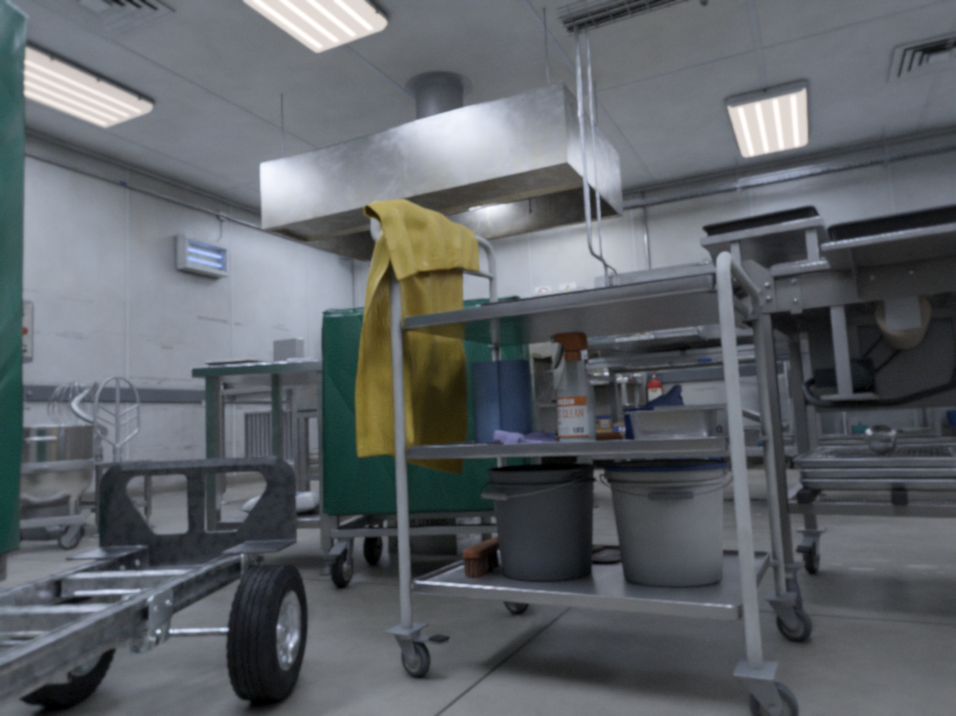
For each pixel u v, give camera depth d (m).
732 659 1.433
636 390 7.296
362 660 1.537
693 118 5.788
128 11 3.959
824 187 6.689
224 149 5.961
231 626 1.255
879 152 6.499
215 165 6.302
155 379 6.274
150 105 5.005
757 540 2.741
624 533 1.405
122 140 5.680
